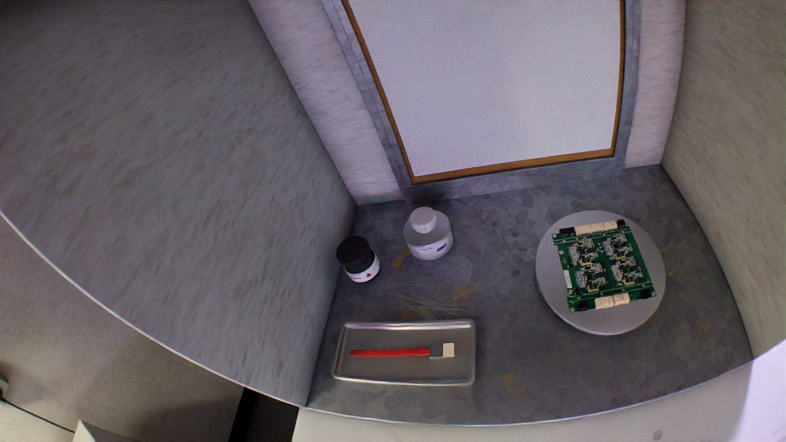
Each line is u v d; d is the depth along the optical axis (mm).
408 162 532
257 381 301
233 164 326
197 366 962
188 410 852
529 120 424
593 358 281
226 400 1042
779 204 123
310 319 430
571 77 354
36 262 472
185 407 845
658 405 201
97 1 147
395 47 381
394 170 542
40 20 100
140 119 210
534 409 273
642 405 214
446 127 464
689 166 320
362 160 559
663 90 321
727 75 179
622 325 270
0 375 266
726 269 231
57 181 136
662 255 316
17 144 102
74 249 145
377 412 340
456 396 323
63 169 141
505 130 447
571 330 320
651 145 399
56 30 117
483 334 369
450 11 330
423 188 562
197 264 261
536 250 425
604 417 231
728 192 225
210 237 282
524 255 428
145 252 207
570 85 363
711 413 146
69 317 542
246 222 337
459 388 329
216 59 303
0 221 371
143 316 193
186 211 257
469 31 345
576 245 373
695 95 264
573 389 268
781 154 112
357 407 353
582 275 339
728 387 149
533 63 356
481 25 335
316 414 371
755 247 168
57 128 134
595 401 244
